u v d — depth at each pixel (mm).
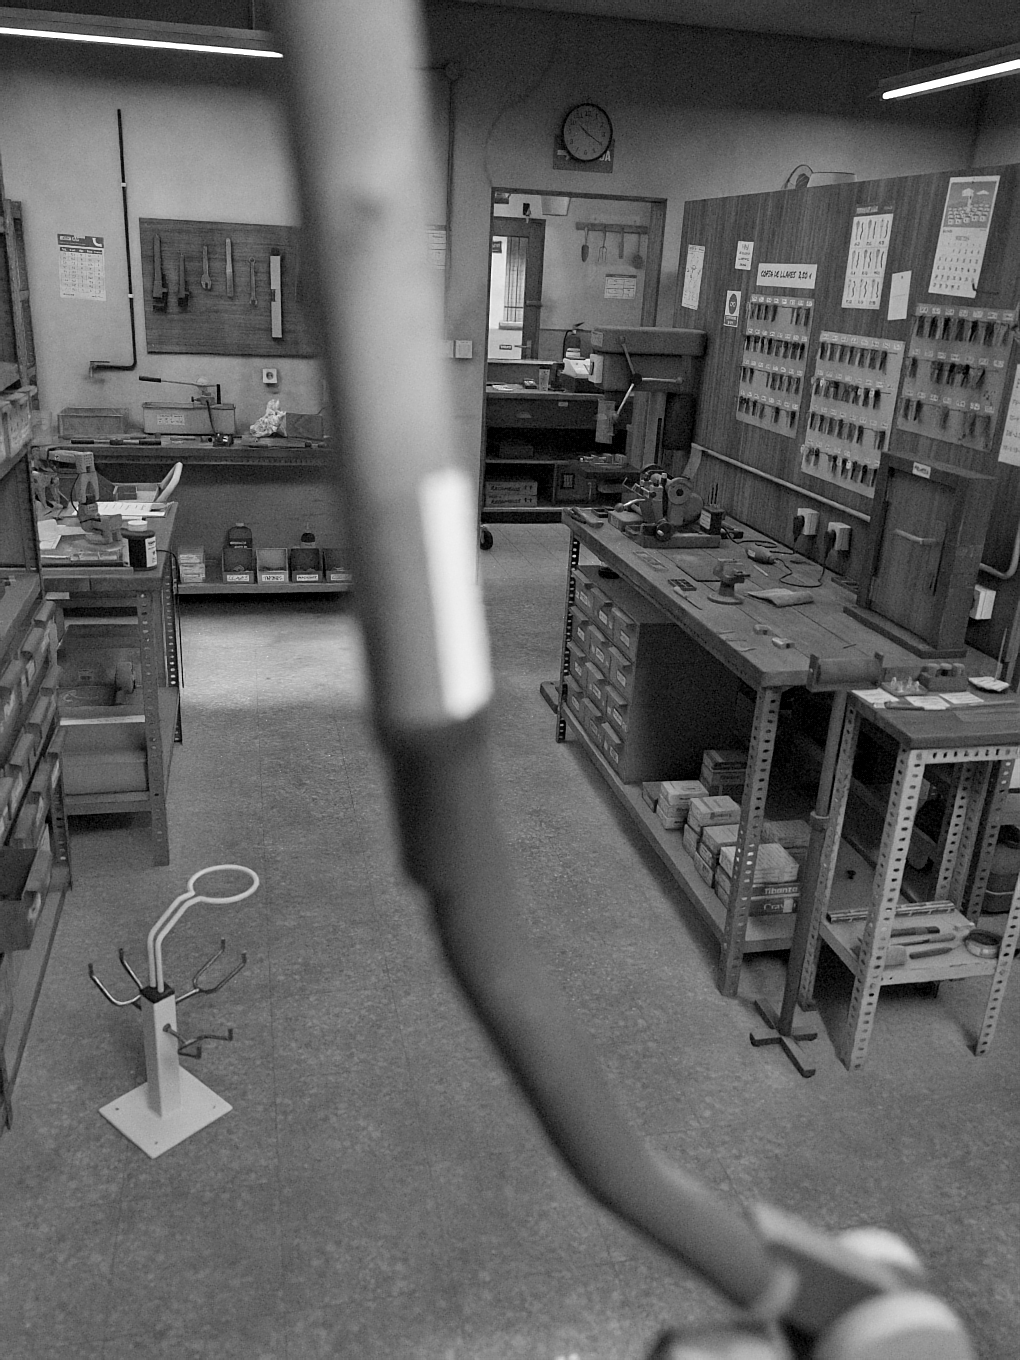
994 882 2980
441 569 347
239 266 5520
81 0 5008
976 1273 2086
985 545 2687
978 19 5160
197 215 5416
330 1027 2663
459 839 386
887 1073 2604
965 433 2746
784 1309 522
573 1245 2102
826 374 3389
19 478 2784
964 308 2734
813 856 2501
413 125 306
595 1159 453
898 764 2358
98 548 3176
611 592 3754
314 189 305
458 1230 2121
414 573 344
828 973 2969
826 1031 2739
